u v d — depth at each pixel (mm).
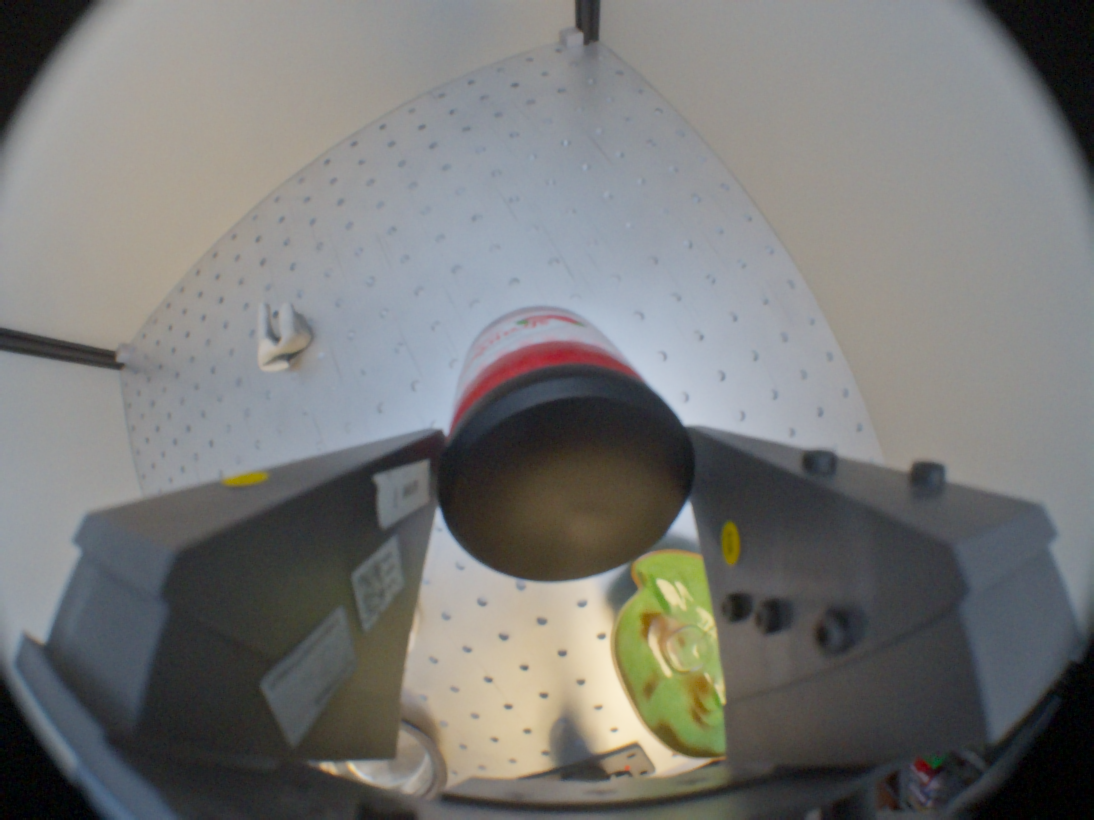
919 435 299
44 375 292
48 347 295
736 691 56
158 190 312
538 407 79
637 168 427
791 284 409
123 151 219
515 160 441
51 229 194
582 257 425
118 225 297
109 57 106
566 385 79
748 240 410
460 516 90
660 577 378
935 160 149
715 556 78
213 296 471
